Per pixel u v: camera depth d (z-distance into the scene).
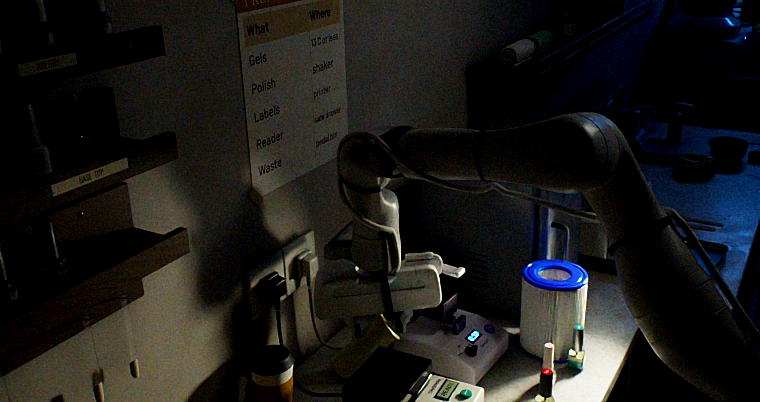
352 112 1.310
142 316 0.957
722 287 0.829
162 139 0.802
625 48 2.964
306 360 1.291
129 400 0.961
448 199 1.394
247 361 1.163
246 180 1.092
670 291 0.810
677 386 1.570
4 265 0.706
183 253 0.857
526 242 1.332
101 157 0.741
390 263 1.134
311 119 1.204
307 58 1.167
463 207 1.381
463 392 1.082
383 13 1.347
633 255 0.851
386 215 1.111
